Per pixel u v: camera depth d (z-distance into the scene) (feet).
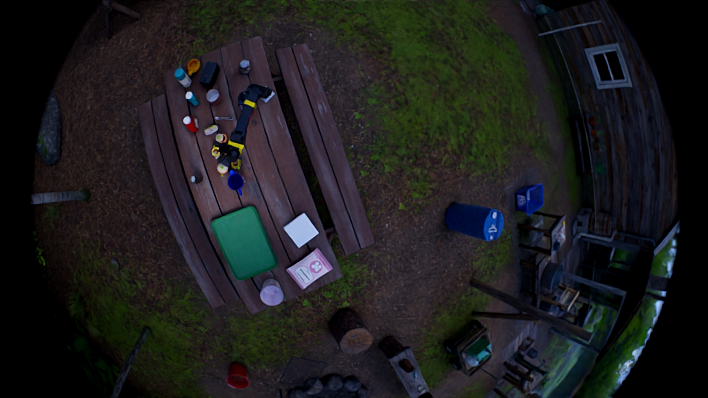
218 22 5.949
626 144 9.299
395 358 7.801
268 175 4.948
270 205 5.022
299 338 8.054
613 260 16.961
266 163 4.909
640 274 9.093
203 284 5.559
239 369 6.968
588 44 8.758
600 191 13.130
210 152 4.484
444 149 9.233
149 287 6.059
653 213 7.686
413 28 8.322
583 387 123.325
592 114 11.568
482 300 11.089
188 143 4.289
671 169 5.132
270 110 4.808
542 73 11.766
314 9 6.996
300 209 5.240
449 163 9.363
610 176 11.732
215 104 4.318
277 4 6.532
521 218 11.485
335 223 6.622
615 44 6.356
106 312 5.200
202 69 4.203
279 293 5.065
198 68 4.014
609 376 97.672
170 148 4.975
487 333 9.734
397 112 8.422
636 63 5.366
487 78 9.823
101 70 4.373
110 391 4.173
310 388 7.833
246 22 6.303
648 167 7.617
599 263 17.352
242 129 3.449
